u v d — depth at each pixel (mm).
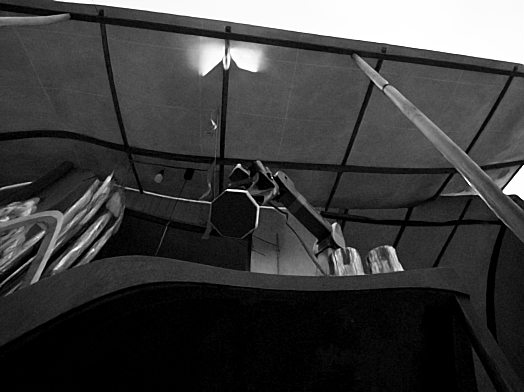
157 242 3158
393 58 2006
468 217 3117
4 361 353
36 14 1593
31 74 1801
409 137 2427
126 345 404
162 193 2664
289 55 1960
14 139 2088
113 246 3121
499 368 383
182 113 2123
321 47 1914
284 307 427
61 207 2112
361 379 464
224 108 2149
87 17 1655
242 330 427
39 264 496
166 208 2535
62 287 374
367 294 403
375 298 407
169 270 382
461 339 431
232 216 658
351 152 2557
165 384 422
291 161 2561
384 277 432
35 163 2322
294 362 448
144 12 1753
